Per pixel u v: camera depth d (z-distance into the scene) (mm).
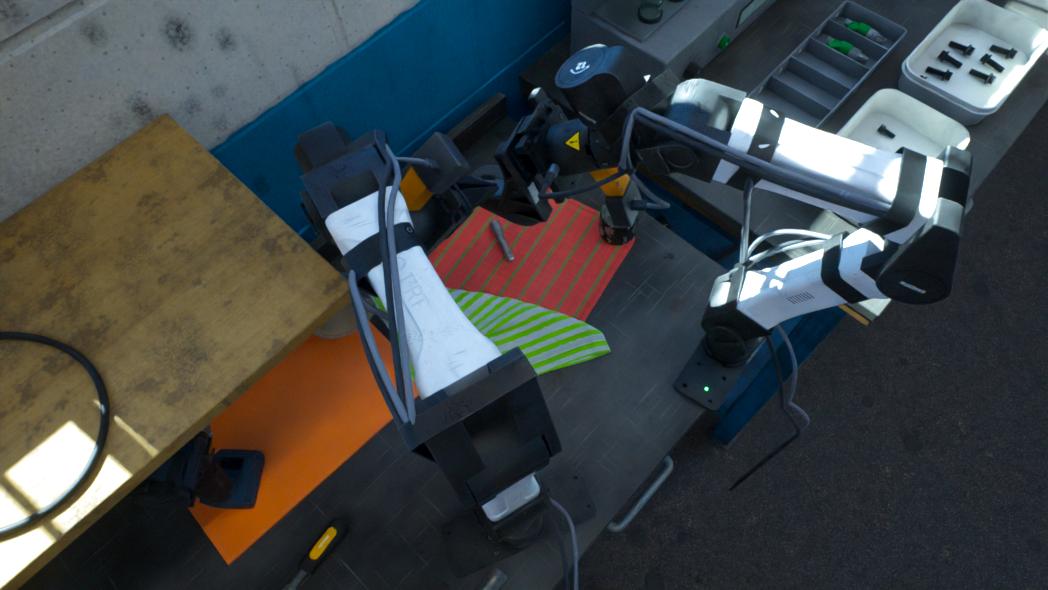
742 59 1159
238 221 664
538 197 681
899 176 564
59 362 600
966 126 1074
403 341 473
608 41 1068
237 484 867
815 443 1744
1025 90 1104
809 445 1742
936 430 1748
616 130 618
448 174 625
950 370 1822
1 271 647
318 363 976
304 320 611
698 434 1767
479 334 484
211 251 649
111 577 855
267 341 602
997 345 1850
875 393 1800
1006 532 1628
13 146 640
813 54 1150
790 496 1686
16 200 674
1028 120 1075
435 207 699
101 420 567
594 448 908
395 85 991
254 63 785
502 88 1209
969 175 570
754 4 1132
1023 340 1854
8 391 589
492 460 501
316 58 850
